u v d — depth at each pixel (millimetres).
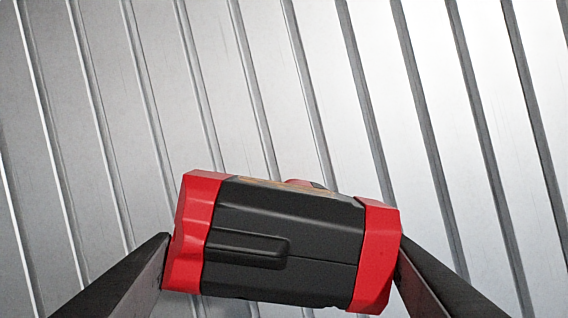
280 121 298
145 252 123
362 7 297
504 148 293
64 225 301
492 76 294
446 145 294
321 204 123
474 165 294
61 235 301
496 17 294
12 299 302
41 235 302
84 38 314
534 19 293
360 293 121
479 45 294
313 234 117
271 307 297
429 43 295
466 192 294
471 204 294
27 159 302
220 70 299
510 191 293
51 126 311
